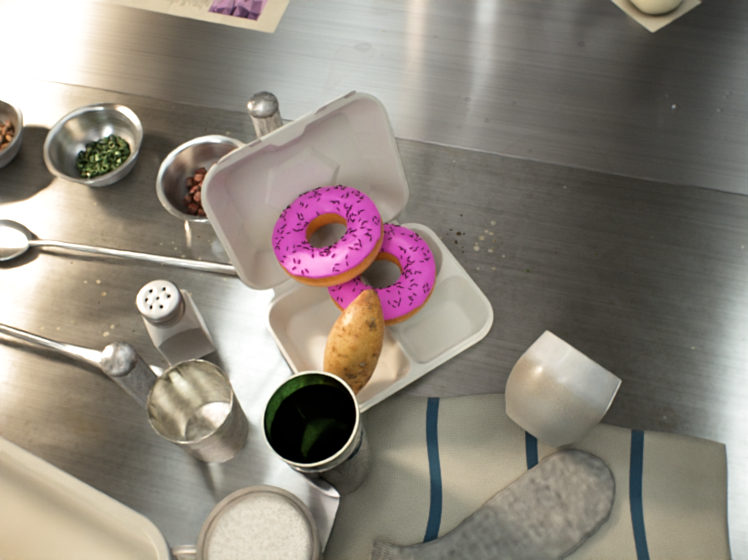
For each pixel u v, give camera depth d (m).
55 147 0.818
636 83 0.849
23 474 0.672
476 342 0.717
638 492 0.642
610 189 0.786
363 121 0.693
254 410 0.701
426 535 0.638
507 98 0.852
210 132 0.859
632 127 0.821
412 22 0.916
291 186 0.704
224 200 0.672
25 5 0.978
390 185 0.739
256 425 0.694
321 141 0.696
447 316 0.729
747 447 0.655
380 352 0.650
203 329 0.690
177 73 0.904
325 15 0.932
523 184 0.797
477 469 0.661
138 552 0.639
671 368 0.692
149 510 0.665
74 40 0.942
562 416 0.602
